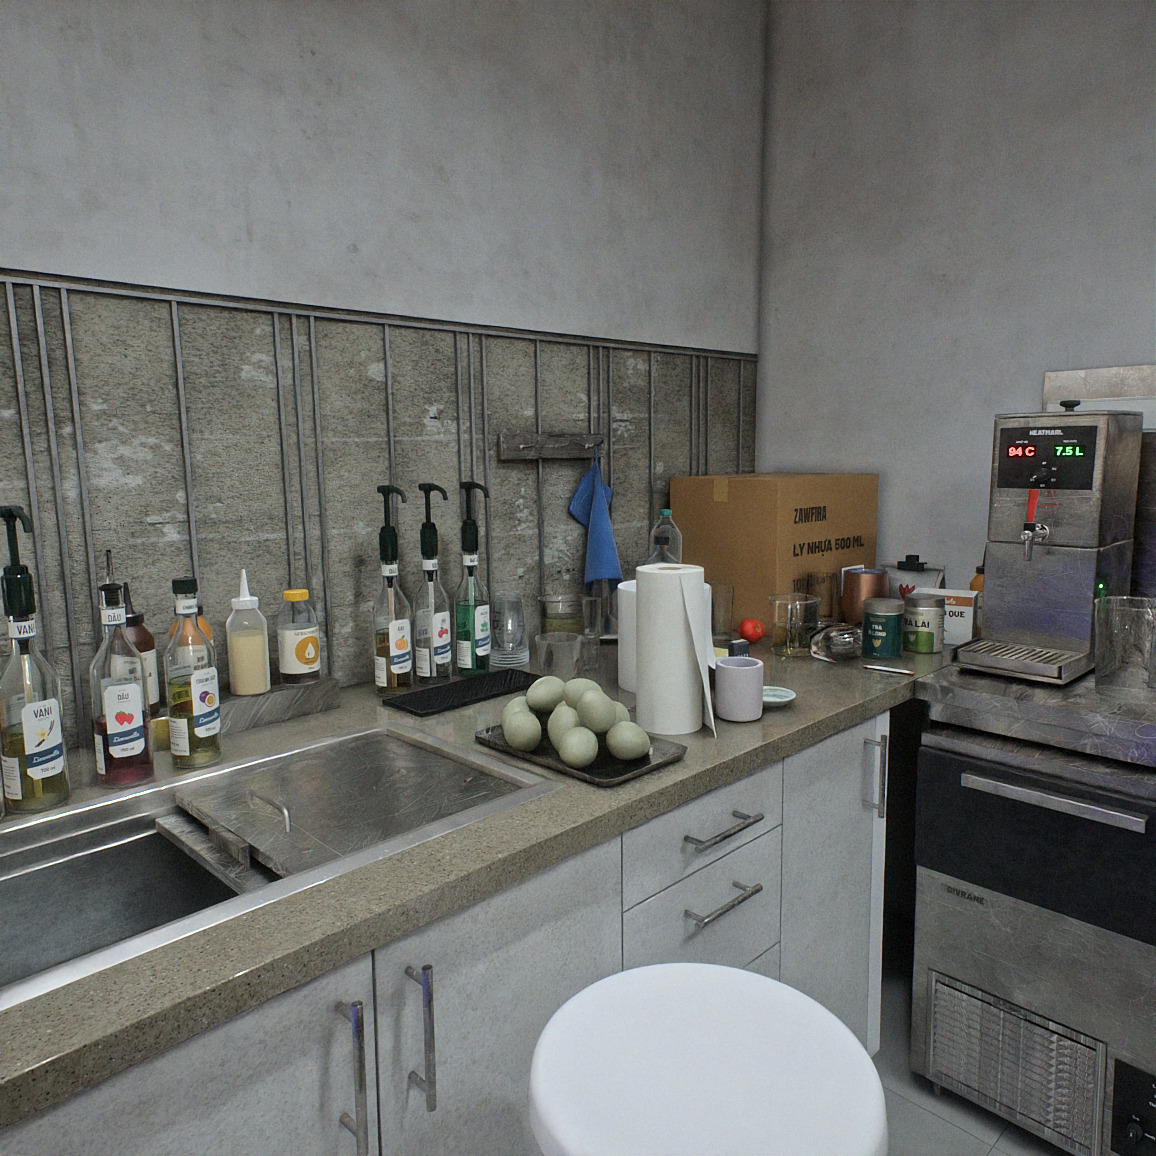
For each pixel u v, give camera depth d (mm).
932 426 2411
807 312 2634
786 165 2632
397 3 1780
